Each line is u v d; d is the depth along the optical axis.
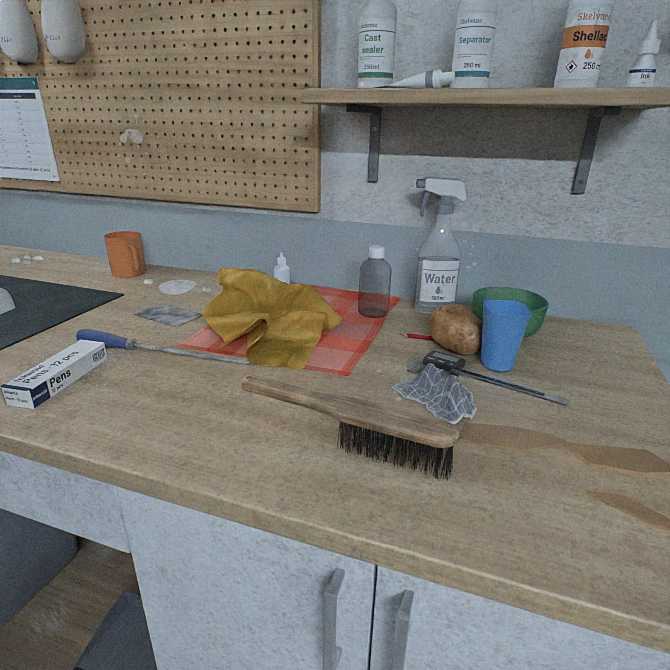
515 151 0.883
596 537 0.445
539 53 0.814
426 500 0.485
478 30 0.723
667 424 0.615
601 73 0.797
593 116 0.814
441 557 0.422
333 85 0.944
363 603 0.504
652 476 0.523
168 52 1.009
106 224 1.268
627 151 0.826
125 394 0.661
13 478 0.642
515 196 0.913
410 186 0.970
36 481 0.626
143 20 1.001
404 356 0.780
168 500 0.514
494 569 0.412
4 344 0.788
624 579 0.405
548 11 0.788
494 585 0.408
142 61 1.036
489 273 0.985
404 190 0.977
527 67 0.827
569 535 0.447
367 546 0.441
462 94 0.701
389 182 0.981
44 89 1.147
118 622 1.180
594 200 0.871
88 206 1.265
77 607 1.218
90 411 0.621
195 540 0.560
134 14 1.002
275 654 0.597
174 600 0.626
